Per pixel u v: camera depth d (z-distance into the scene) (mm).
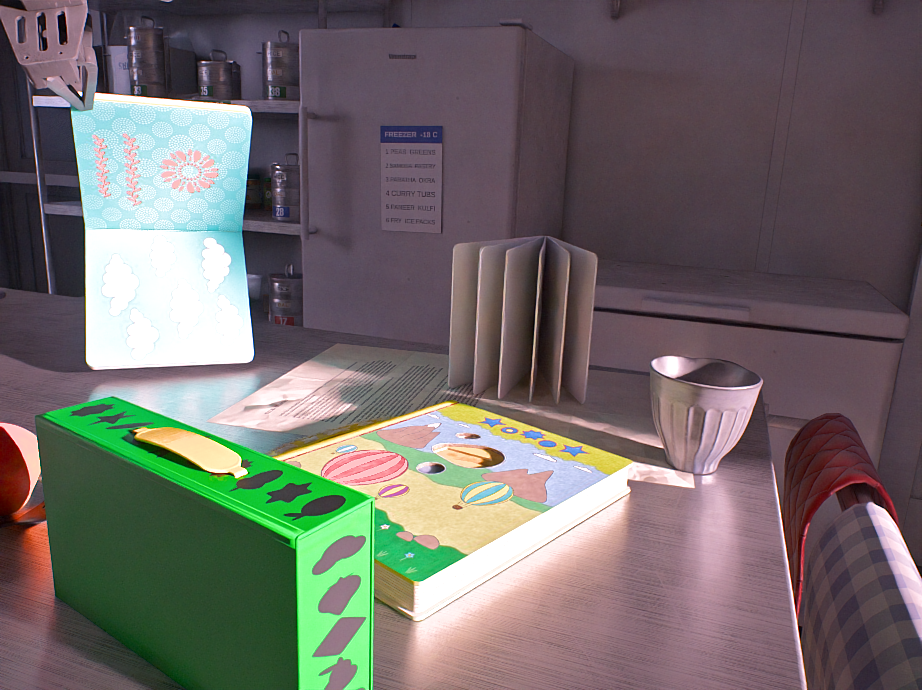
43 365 791
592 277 705
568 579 431
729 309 1672
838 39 2061
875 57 2042
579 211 2412
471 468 519
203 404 694
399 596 395
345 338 956
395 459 529
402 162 1869
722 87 2187
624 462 540
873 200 2122
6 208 3533
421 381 790
